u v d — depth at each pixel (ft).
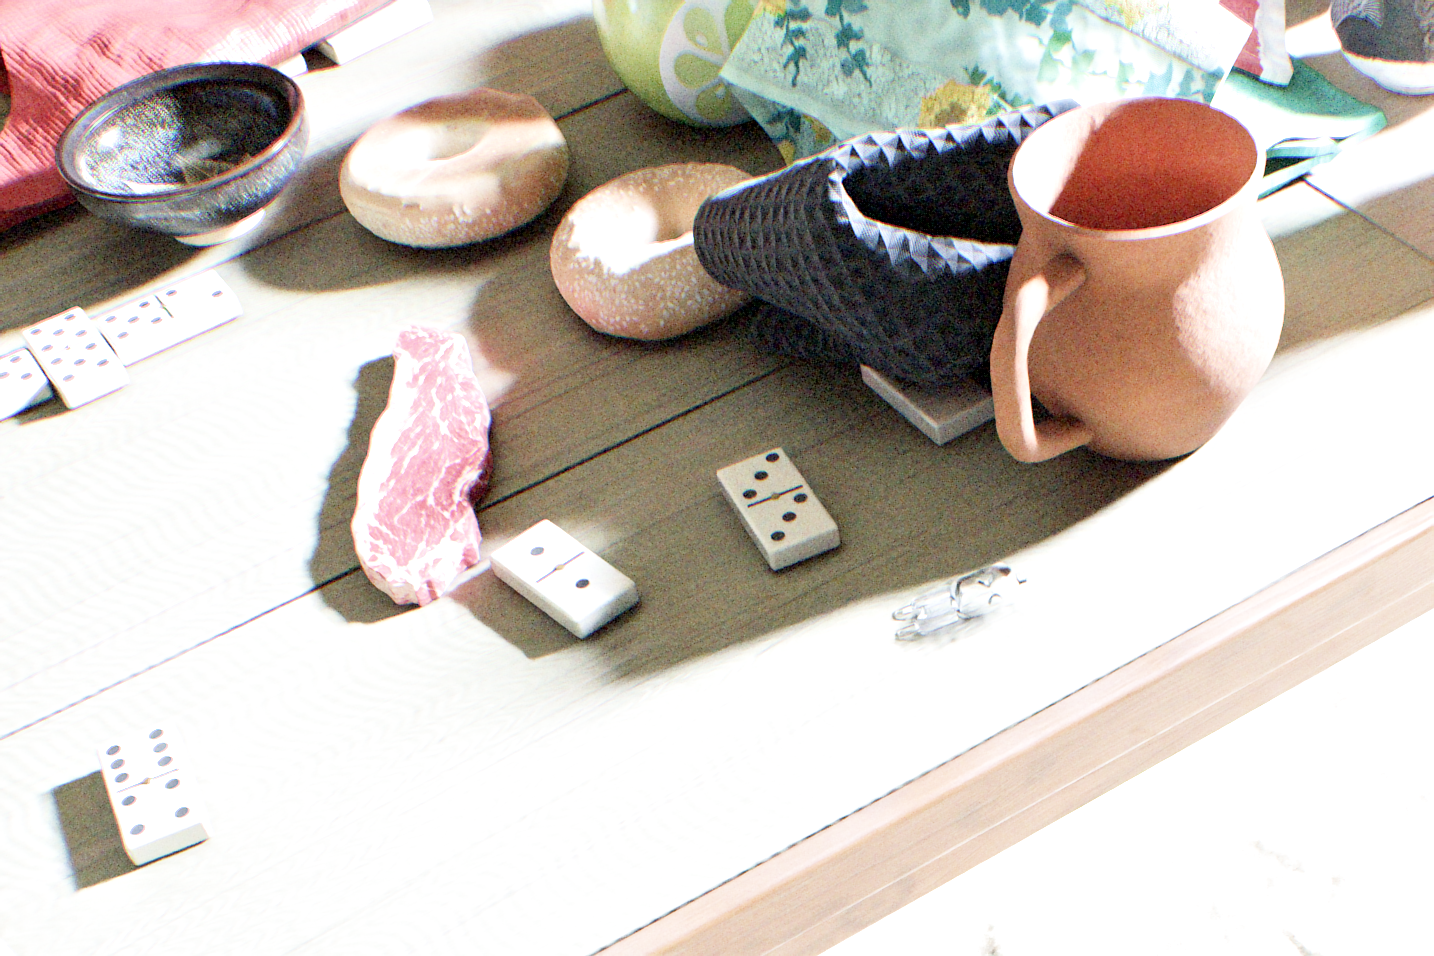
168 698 2.256
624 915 1.997
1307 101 2.641
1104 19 2.448
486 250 2.722
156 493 2.481
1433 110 2.678
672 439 2.437
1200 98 2.442
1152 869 5.233
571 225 2.590
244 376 2.608
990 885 5.269
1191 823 5.313
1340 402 2.348
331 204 2.830
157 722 2.234
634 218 2.602
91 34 2.935
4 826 2.162
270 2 2.978
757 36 2.588
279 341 2.646
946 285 2.272
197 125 2.856
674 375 2.513
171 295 2.678
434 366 2.519
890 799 2.051
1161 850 5.268
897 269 2.260
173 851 2.107
